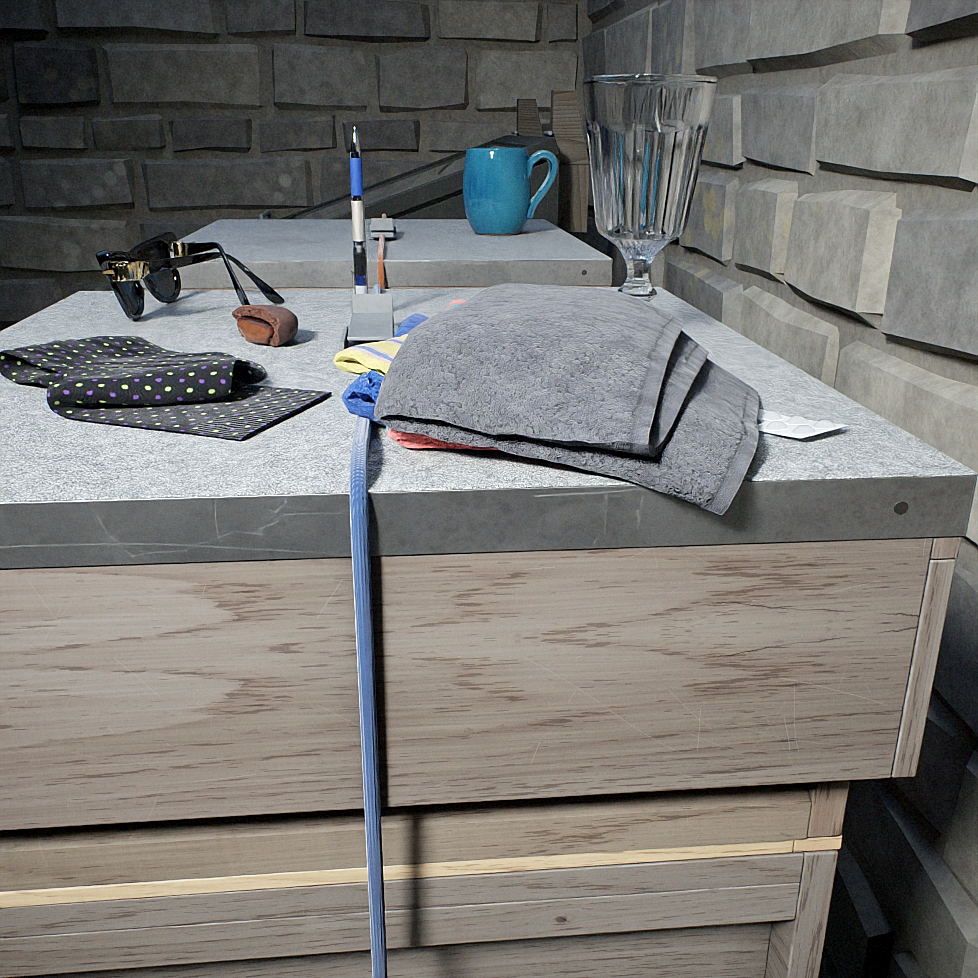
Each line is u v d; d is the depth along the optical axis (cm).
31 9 217.6
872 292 94.9
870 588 40.8
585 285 105.4
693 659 41.2
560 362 39.6
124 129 228.1
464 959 51.5
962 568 83.2
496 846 46.1
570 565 39.1
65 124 226.9
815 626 41.2
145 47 222.9
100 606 37.7
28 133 226.6
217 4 222.4
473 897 47.0
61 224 234.4
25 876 44.0
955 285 80.7
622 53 191.6
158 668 38.9
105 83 225.8
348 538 37.6
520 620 39.7
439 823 45.4
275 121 231.1
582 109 238.0
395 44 228.9
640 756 42.7
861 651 41.9
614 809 46.3
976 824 79.1
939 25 81.2
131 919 45.5
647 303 49.4
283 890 45.8
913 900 90.4
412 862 45.9
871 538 39.9
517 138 196.5
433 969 51.6
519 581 39.1
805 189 113.0
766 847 47.9
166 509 36.5
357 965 51.0
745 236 129.3
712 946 53.0
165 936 46.0
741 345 62.6
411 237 124.3
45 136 227.2
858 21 95.2
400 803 42.3
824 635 41.4
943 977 85.5
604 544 38.8
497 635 39.9
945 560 40.8
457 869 46.4
